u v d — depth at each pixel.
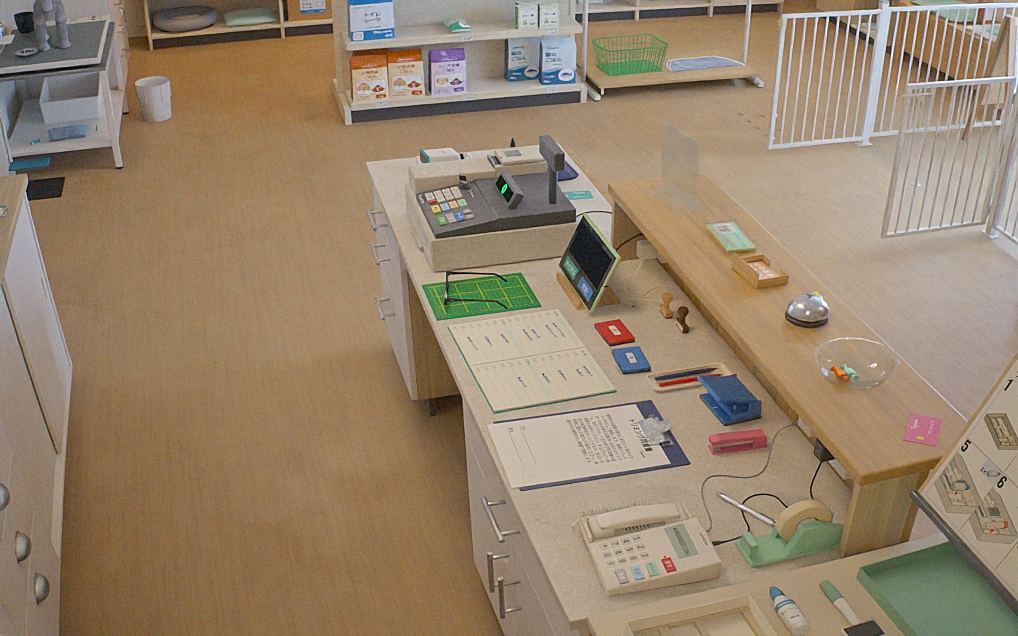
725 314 2.241
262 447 3.230
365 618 2.630
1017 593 1.560
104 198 4.717
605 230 3.050
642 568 1.842
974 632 1.695
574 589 1.830
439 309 2.642
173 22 6.594
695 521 1.932
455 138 5.446
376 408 3.442
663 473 2.125
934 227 4.599
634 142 5.471
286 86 6.060
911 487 1.865
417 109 5.667
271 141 5.349
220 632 2.544
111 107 4.850
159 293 4.009
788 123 5.776
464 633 2.606
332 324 3.876
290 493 3.048
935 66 6.458
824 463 2.164
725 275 2.386
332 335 3.812
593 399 2.341
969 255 4.509
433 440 3.310
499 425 2.240
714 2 7.470
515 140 5.446
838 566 1.845
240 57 6.507
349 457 3.213
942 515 1.732
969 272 4.377
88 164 5.041
